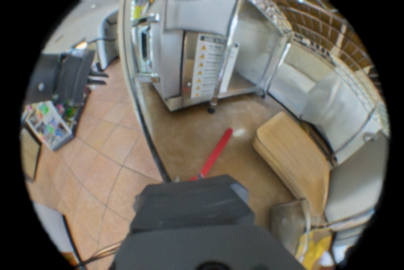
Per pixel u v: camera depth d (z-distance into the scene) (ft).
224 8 0.235
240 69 0.874
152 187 0.289
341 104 0.634
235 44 0.605
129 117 3.838
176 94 0.731
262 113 1.155
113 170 2.413
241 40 0.590
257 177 0.640
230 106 1.106
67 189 1.184
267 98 1.514
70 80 0.179
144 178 2.549
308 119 1.251
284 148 0.724
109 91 5.060
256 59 0.858
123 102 4.428
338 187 0.364
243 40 0.596
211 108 0.922
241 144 0.799
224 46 0.500
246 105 1.191
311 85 1.122
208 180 0.324
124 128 3.450
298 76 1.265
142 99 0.977
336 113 0.780
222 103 1.116
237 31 0.503
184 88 0.723
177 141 0.726
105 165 2.412
